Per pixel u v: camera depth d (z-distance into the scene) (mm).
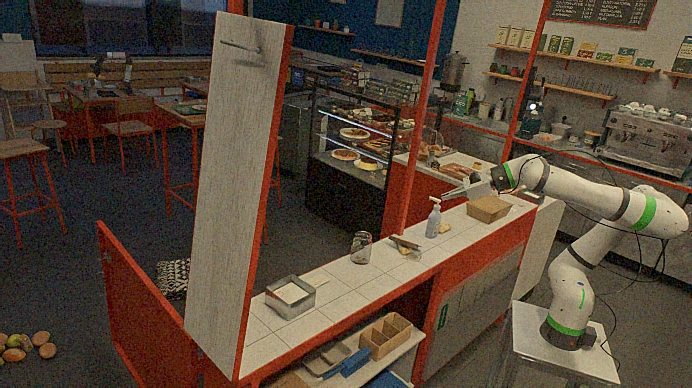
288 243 3886
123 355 2415
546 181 1489
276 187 4963
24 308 2827
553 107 4790
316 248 3859
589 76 4484
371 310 1745
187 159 5452
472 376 2696
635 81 4223
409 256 2065
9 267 3185
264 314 1589
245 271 1193
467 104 5212
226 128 1191
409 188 2137
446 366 2748
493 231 2397
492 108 5276
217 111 1213
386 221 3756
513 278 2902
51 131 5613
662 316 3486
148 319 1963
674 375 2899
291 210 4480
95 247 3522
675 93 4032
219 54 1180
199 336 1406
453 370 2724
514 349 1659
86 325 2746
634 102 4117
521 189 2963
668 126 3687
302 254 3746
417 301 2750
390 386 2365
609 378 1577
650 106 4030
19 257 3304
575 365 1617
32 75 5118
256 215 1134
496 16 5007
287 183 5100
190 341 1547
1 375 2360
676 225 1440
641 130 3824
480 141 4817
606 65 4360
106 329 2733
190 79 5960
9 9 4911
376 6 6138
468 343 2798
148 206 4237
